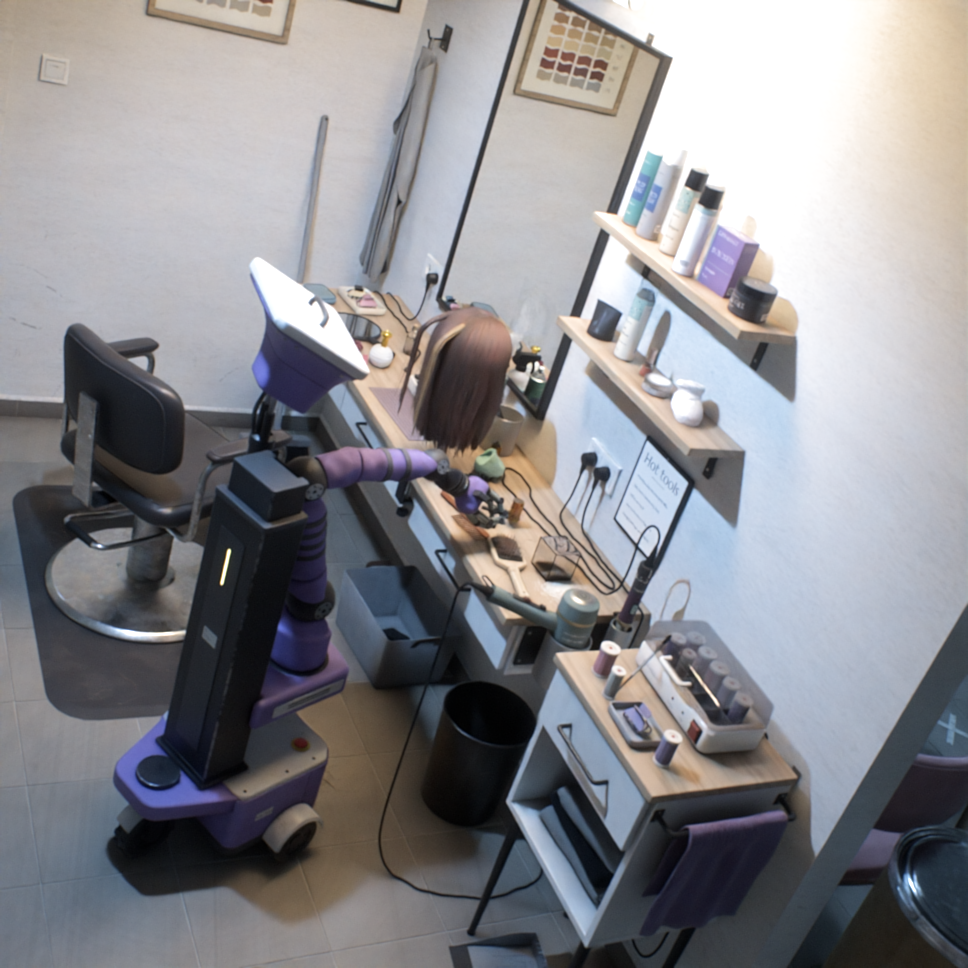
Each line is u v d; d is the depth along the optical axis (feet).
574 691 7.989
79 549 12.071
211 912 8.946
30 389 14.002
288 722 9.750
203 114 13.073
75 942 8.401
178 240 13.741
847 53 7.784
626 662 8.357
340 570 13.312
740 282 8.024
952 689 7.310
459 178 12.568
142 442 10.185
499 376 9.686
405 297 13.652
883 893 8.446
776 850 8.116
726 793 7.537
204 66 12.799
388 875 9.750
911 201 7.281
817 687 7.833
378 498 14.131
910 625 7.182
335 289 13.372
